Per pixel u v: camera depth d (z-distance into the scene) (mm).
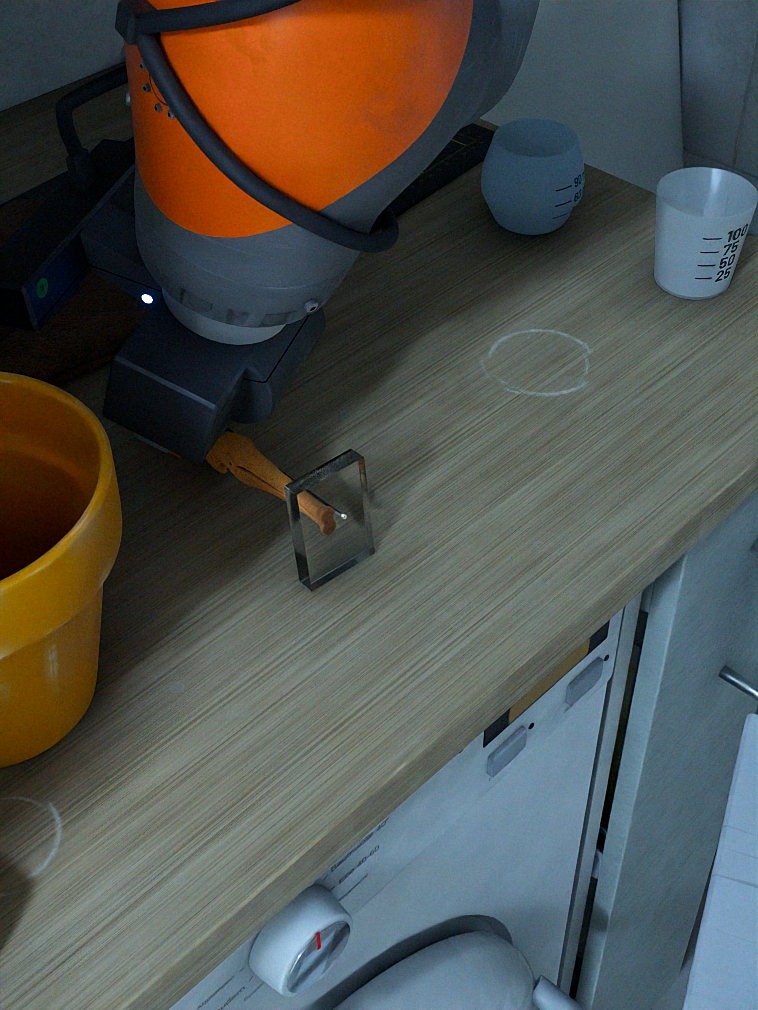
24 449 567
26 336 749
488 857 815
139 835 537
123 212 625
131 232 620
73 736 574
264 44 435
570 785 864
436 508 676
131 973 493
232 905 513
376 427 724
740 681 920
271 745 569
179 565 649
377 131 474
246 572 644
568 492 683
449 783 701
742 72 1323
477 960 808
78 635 528
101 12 1031
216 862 527
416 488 687
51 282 594
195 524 670
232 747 568
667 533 660
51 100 1016
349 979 768
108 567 511
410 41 454
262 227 511
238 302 555
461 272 834
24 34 991
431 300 812
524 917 932
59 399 541
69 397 538
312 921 615
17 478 575
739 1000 462
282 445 714
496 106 1161
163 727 576
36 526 586
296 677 596
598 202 894
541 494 682
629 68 1282
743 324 789
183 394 581
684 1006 462
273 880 522
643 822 976
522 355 770
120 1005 484
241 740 571
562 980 1119
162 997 501
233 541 660
